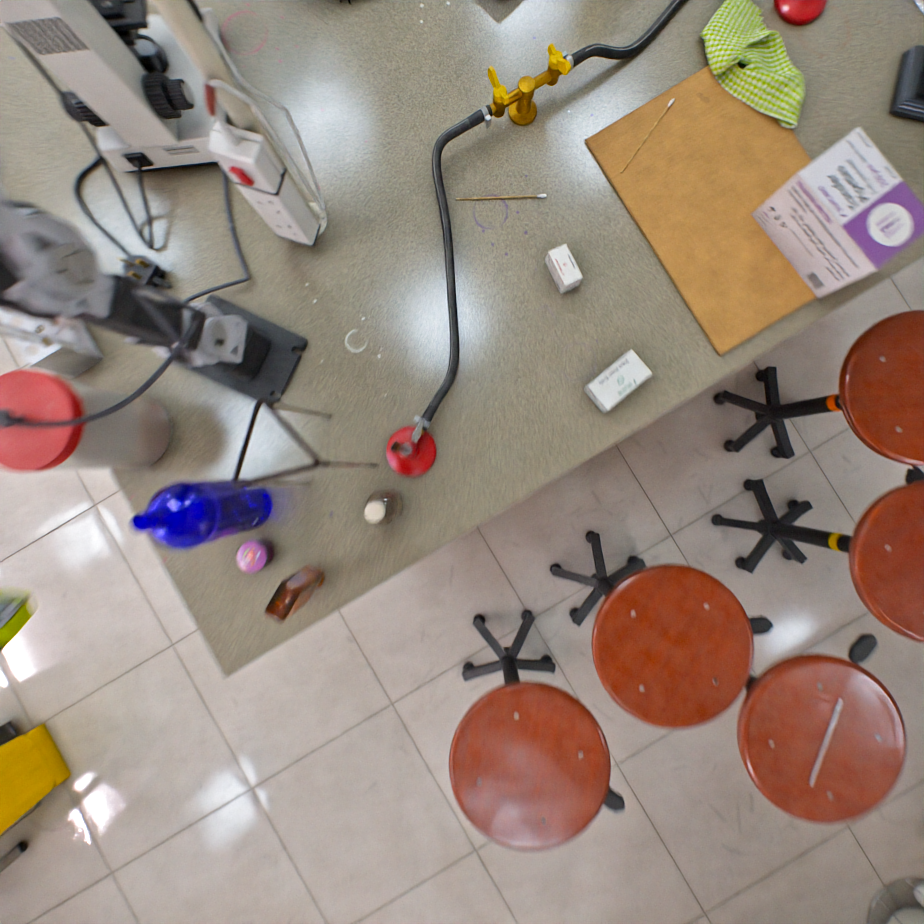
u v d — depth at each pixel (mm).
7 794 1317
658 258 669
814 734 906
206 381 675
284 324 676
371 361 672
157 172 687
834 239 585
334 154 684
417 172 681
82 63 502
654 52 681
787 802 900
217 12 695
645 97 679
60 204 688
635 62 681
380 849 1475
